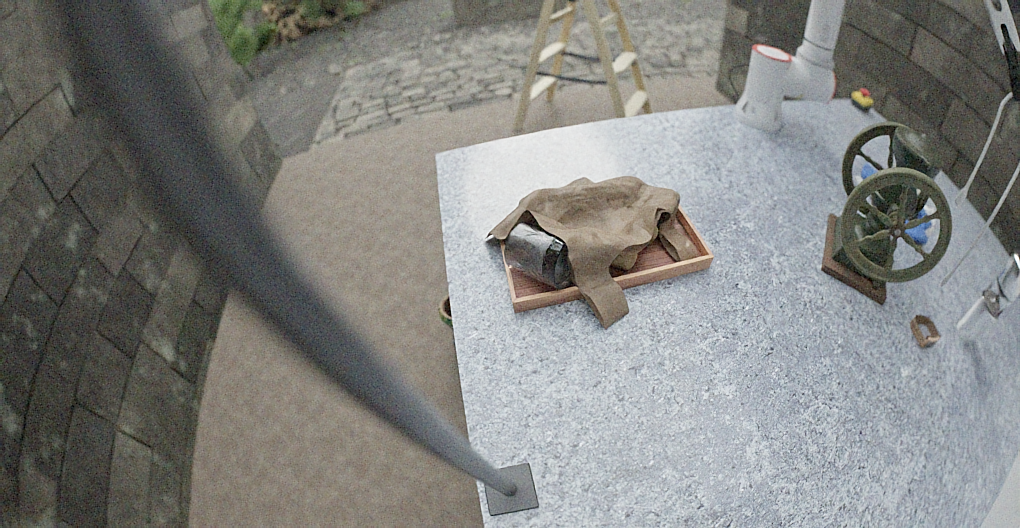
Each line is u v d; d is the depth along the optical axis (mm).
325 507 994
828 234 550
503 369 506
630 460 392
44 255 575
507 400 473
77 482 425
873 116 871
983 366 247
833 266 501
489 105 2786
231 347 1511
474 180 812
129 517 578
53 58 523
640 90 2216
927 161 283
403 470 1092
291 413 1262
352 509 992
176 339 1257
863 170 662
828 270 506
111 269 934
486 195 771
